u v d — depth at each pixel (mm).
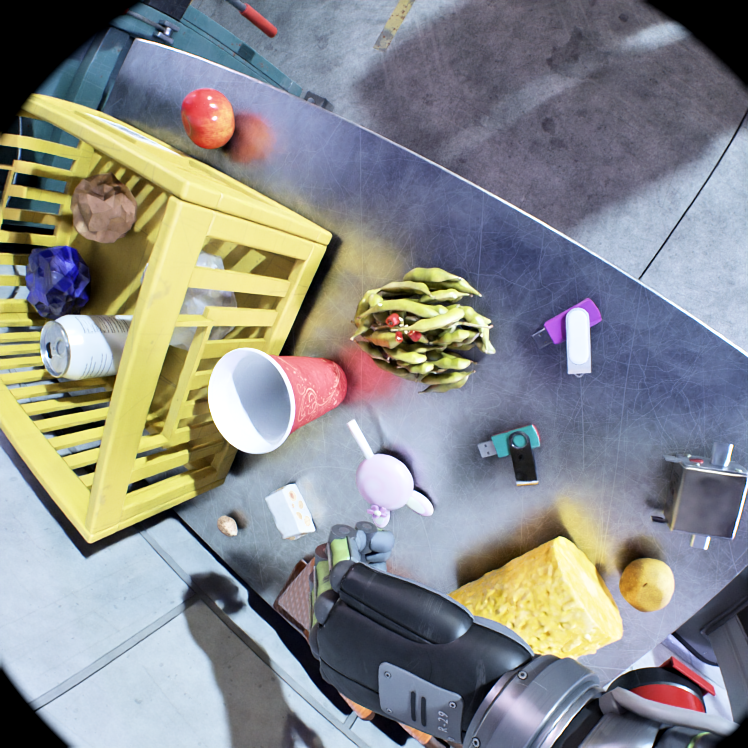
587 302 292
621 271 288
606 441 311
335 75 1215
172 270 242
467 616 170
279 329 376
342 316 381
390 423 379
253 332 407
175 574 470
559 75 982
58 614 358
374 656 175
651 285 992
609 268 291
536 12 967
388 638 175
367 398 384
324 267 380
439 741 382
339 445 405
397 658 170
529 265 312
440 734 165
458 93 1089
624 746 112
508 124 1055
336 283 378
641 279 999
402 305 302
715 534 263
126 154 231
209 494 489
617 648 330
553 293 309
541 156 1039
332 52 1205
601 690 143
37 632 332
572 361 301
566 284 304
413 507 368
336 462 410
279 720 392
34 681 293
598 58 937
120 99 454
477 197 318
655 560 294
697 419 283
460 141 1111
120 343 400
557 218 1052
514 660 154
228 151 401
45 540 410
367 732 426
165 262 235
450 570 380
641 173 955
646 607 282
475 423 348
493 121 1068
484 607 300
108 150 237
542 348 318
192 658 400
